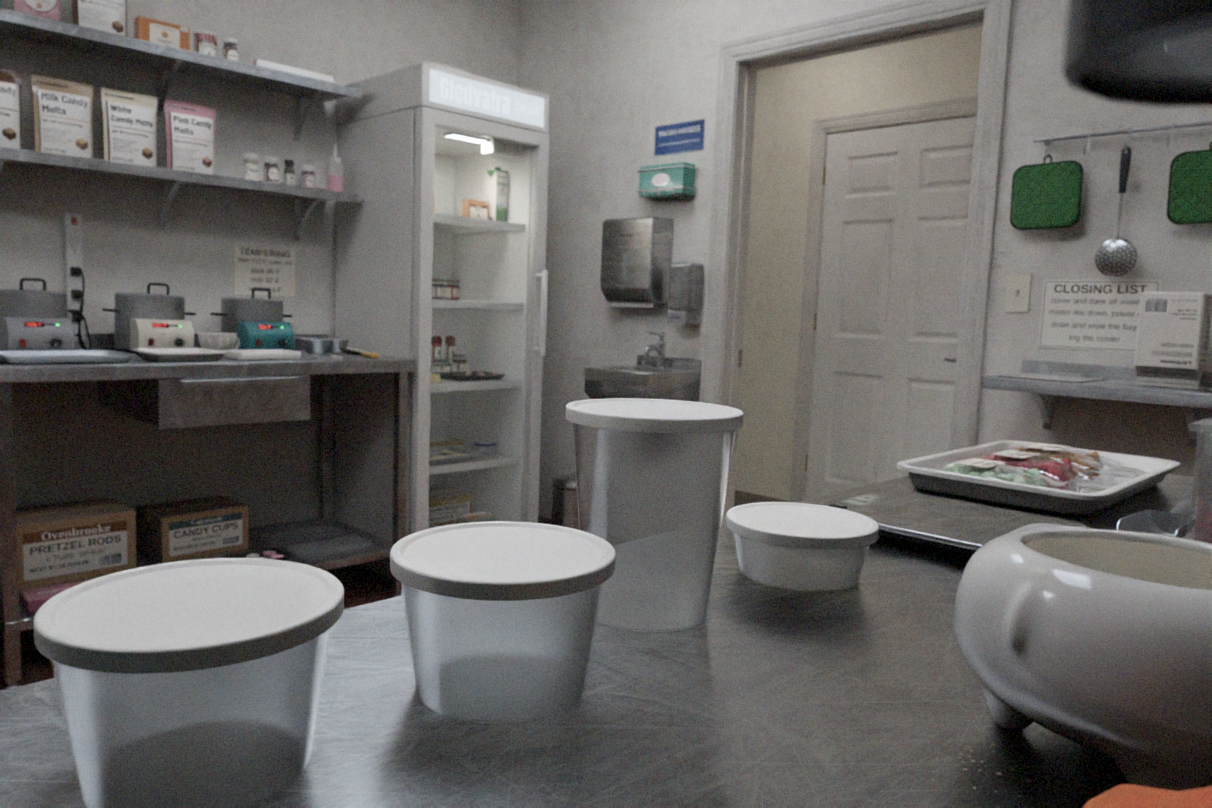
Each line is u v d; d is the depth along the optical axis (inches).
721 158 132.26
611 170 149.30
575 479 147.24
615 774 15.28
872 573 27.94
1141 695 13.78
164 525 115.32
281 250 135.95
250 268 132.81
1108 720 14.15
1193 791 10.13
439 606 23.41
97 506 113.14
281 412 111.76
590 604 24.02
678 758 15.91
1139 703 13.80
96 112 116.36
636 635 21.85
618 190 148.38
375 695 17.99
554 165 159.24
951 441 109.85
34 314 103.21
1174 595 14.08
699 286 135.57
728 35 131.07
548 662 19.99
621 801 14.45
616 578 26.43
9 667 94.02
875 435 174.07
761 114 188.73
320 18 136.85
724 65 131.09
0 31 106.50
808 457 184.65
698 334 137.80
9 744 15.52
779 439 189.50
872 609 24.48
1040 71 100.87
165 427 101.93
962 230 159.74
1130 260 93.12
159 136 122.11
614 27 147.22
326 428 141.51
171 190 119.16
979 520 32.86
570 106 155.58
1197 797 9.85
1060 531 18.20
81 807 13.72
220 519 120.89
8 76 104.73
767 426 191.51
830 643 21.80
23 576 103.63
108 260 119.13
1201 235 90.76
